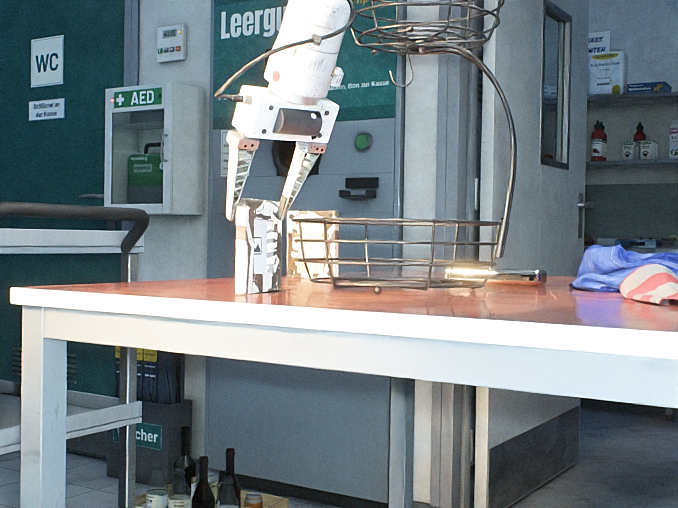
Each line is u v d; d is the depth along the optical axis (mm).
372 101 2854
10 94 3841
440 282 1184
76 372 3631
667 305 993
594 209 5305
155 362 3223
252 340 927
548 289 1285
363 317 843
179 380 3232
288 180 1094
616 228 5236
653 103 5056
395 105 2812
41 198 3738
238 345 937
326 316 866
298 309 883
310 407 2991
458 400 2753
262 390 3099
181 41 3285
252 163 3115
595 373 736
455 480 2749
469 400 2823
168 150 3121
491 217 2807
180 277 3325
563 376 750
